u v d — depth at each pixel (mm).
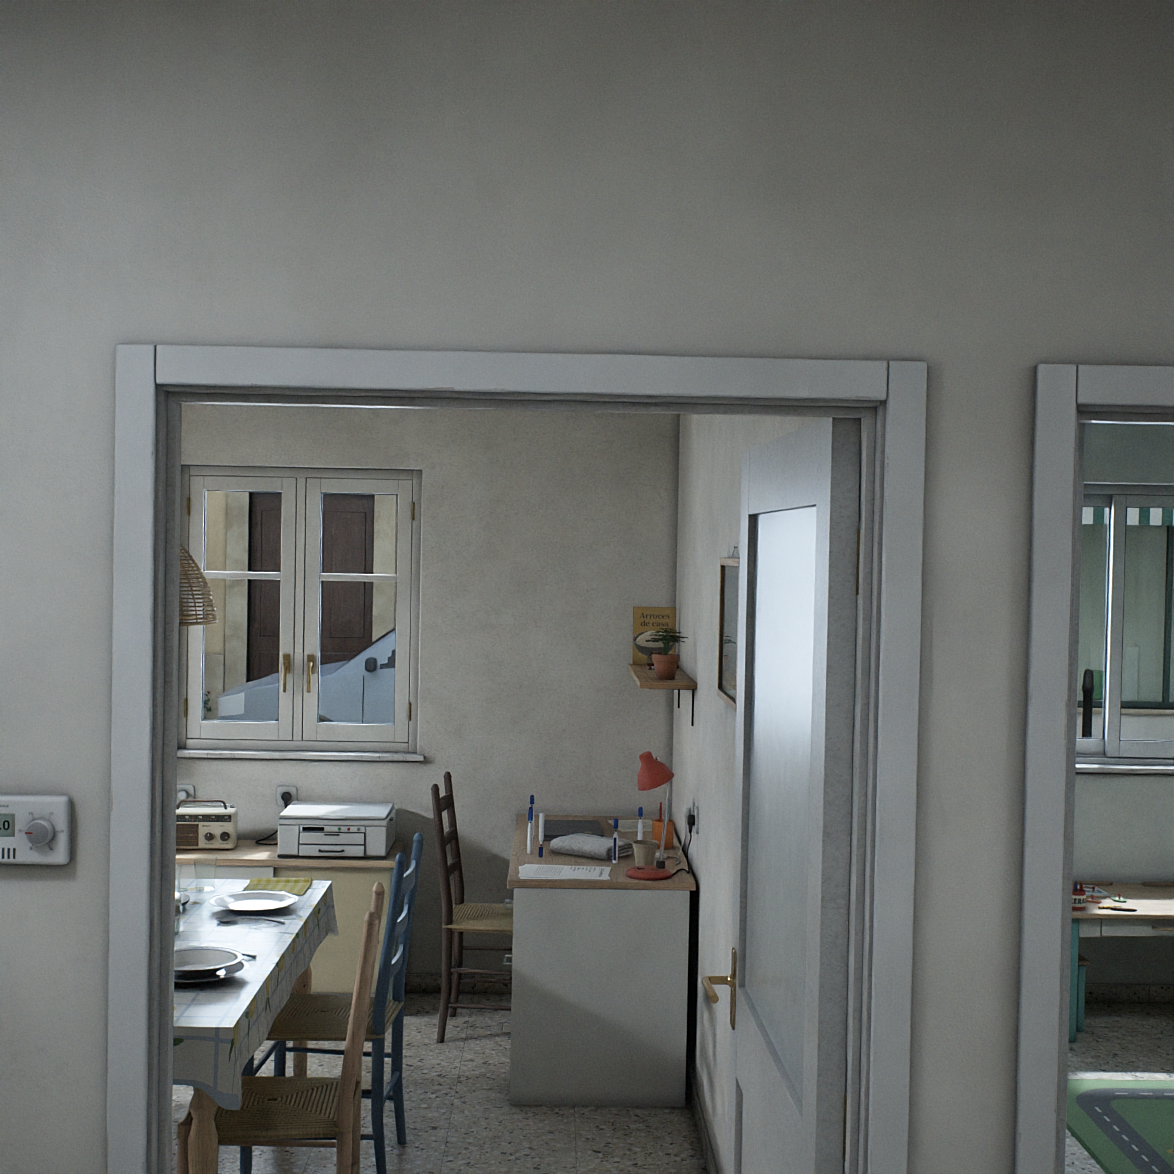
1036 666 2069
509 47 2048
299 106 2045
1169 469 6605
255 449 6529
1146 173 2068
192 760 6558
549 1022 5278
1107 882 6567
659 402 2089
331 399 2084
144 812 2051
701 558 5449
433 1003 6432
